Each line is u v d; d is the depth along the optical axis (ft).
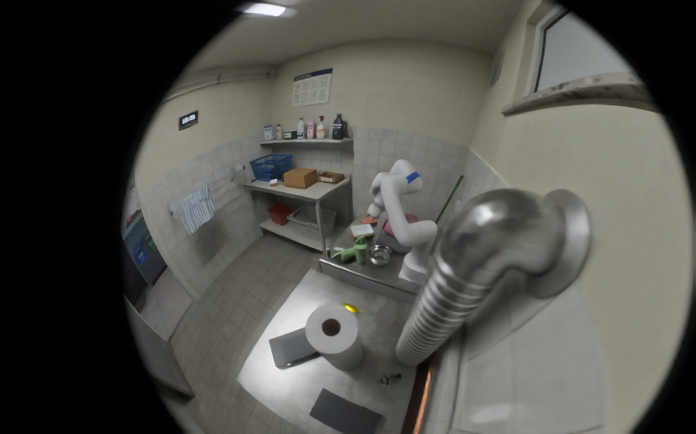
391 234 2.887
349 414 1.050
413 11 1.092
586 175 0.399
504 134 1.492
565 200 0.473
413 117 4.194
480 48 2.179
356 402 1.218
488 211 0.521
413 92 3.679
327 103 4.184
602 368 0.167
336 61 3.084
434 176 5.227
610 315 0.225
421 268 2.441
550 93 0.473
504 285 0.930
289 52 2.183
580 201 0.399
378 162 5.333
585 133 0.358
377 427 1.054
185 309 2.569
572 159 0.480
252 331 3.625
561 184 0.573
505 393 0.502
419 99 3.795
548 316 0.484
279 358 1.246
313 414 0.946
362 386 1.362
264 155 5.293
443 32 1.842
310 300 1.966
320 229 5.234
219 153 3.005
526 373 0.457
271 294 4.807
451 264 0.646
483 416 0.530
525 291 0.651
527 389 0.403
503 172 1.407
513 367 0.555
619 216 0.244
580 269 0.405
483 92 3.209
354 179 5.915
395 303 2.215
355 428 0.953
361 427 0.973
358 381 1.393
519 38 0.704
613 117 0.164
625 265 0.210
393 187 1.876
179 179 1.640
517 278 0.752
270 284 5.075
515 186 1.106
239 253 5.534
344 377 1.390
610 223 0.285
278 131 4.487
